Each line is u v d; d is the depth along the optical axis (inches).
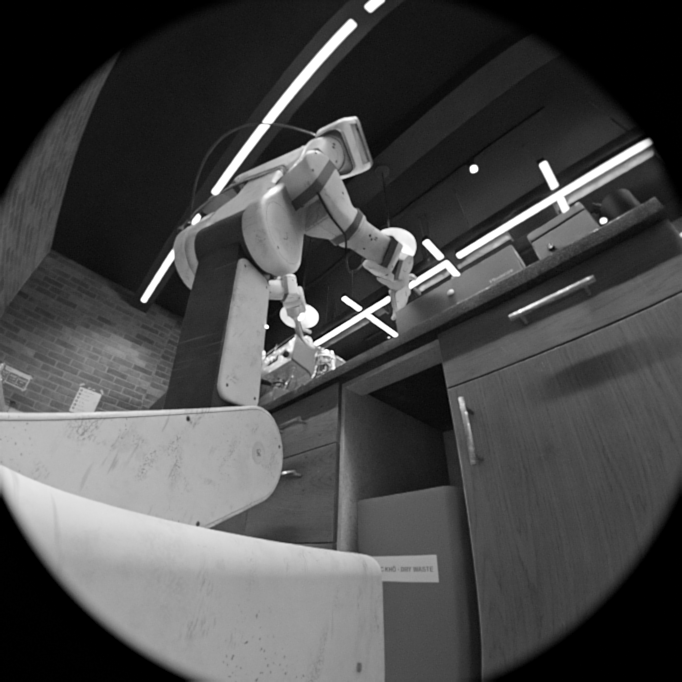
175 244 24.54
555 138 86.22
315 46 66.34
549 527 18.15
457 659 18.75
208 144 92.43
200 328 20.29
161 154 94.37
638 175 90.77
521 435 22.08
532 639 15.40
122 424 10.31
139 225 115.92
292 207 27.42
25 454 7.25
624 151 61.15
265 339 172.93
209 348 19.15
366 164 32.79
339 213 26.65
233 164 86.60
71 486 8.24
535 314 25.30
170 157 95.31
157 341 144.98
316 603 7.66
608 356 19.91
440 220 112.31
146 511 10.34
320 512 32.79
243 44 70.93
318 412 40.76
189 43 69.48
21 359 101.84
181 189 104.49
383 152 85.49
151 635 3.61
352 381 39.82
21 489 2.99
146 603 3.76
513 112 81.87
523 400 23.08
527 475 20.57
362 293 142.83
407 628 22.33
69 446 8.49
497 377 25.44
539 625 15.64
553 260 24.98
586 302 22.52
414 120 79.52
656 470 15.19
